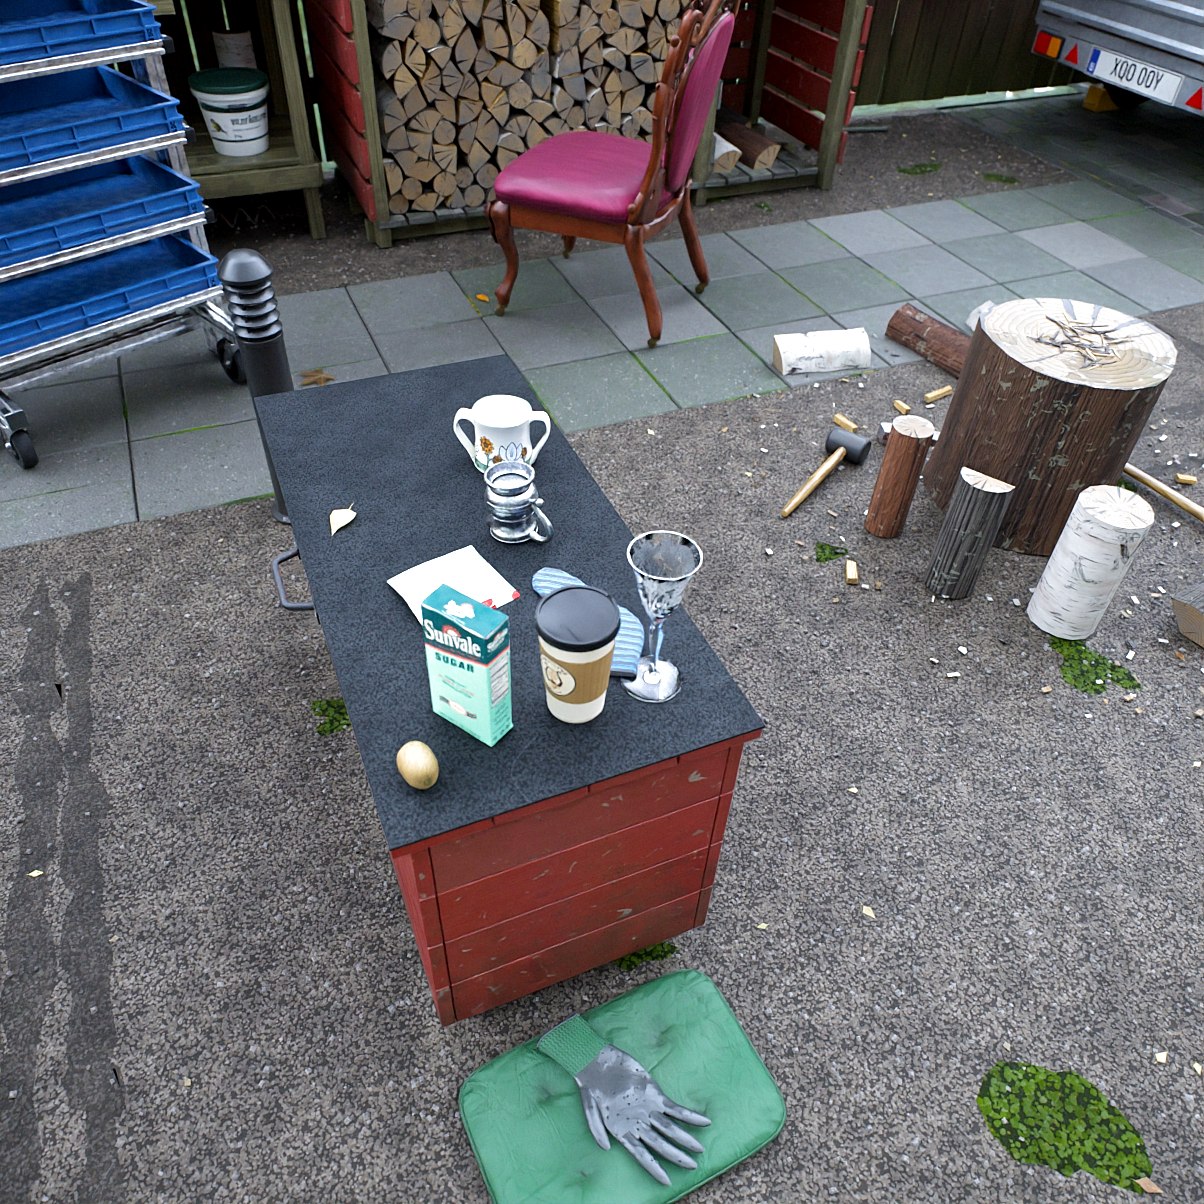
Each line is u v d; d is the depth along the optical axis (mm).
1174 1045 1401
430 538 1345
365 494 1414
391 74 3016
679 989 1404
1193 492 2434
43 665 1870
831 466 2391
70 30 1942
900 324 2933
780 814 1676
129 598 2015
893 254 3444
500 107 3209
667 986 1407
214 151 3193
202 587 2048
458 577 1281
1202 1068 1378
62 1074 1324
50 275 2449
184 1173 1238
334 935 1483
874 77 4502
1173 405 2741
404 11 3002
